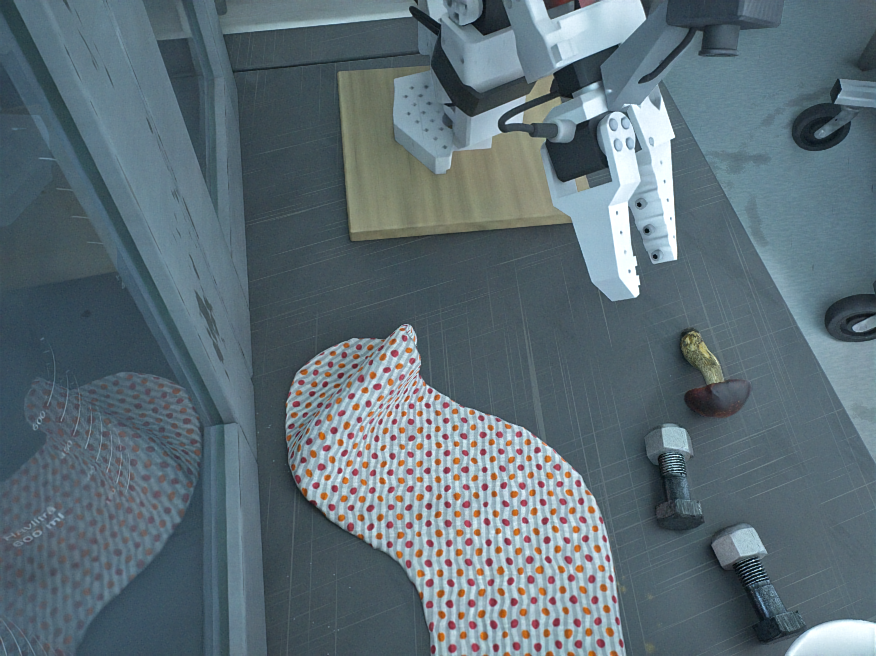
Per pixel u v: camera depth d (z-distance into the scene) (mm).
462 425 416
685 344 442
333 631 358
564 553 376
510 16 371
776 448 416
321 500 386
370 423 401
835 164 1843
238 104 574
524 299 472
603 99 366
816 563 380
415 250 494
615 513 393
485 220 494
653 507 396
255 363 443
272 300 469
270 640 356
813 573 377
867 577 377
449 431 414
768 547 385
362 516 386
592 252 376
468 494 393
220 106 493
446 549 376
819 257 1674
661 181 396
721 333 459
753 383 440
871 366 1513
